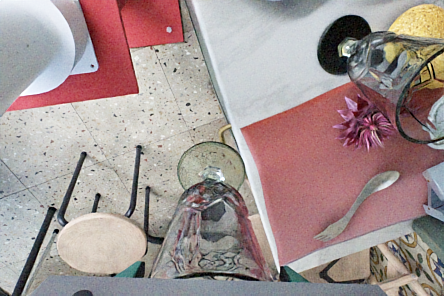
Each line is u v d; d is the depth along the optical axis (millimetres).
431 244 504
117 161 1399
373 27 332
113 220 1000
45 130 1258
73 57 352
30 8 316
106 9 397
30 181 1374
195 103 1313
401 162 454
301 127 386
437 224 519
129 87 458
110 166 1407
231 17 300
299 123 382
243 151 391
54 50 340
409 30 312
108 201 1514
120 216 1012
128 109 1273
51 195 1434
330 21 320
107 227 1012
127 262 1122
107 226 1010
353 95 374
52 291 95
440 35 312
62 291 95
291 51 330
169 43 1160
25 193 1403
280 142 393
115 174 1435
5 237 1519
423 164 464
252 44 318
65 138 1292
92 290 97
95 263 1094
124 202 1535
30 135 1257
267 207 453
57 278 102
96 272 1121
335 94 369
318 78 354
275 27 313
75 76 435
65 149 1320
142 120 1312
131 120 1302
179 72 1228
